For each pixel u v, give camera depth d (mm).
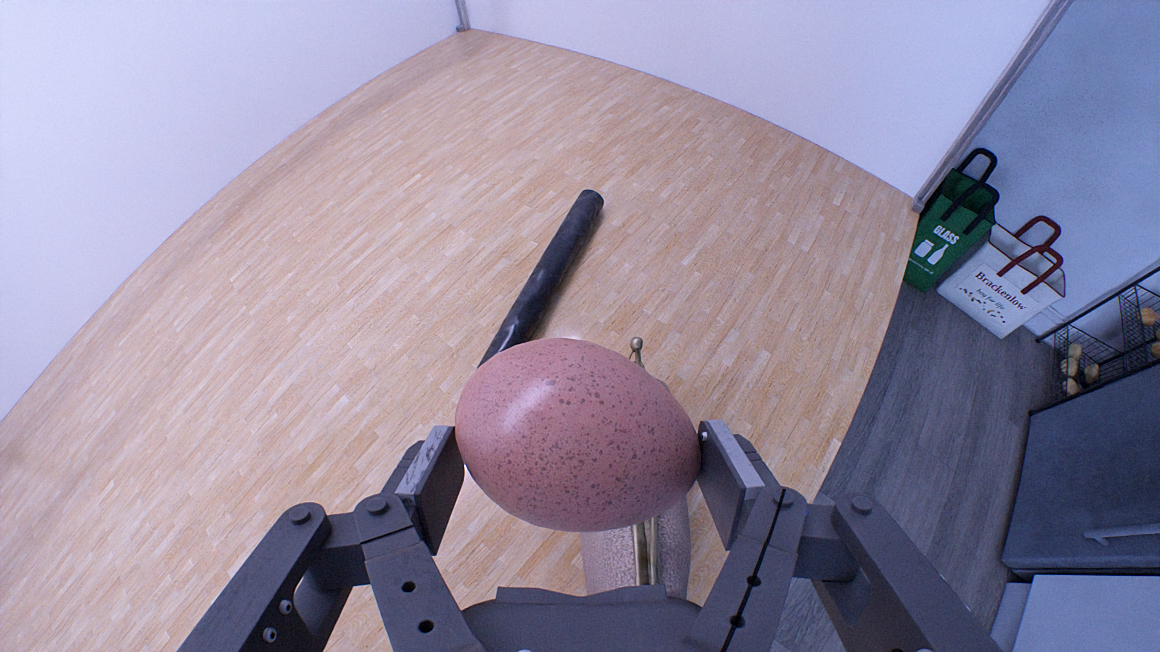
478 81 829
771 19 542
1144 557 433
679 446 108
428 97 815
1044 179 881
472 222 606
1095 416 728
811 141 665
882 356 1227
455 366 492
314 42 730
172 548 384
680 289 523
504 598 64
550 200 616
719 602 54
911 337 1250
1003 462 987
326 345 520
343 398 481
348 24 763
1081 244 887
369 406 473
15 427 483
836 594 73
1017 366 1141
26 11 300
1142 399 597
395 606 54
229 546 389
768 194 600
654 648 53
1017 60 322
